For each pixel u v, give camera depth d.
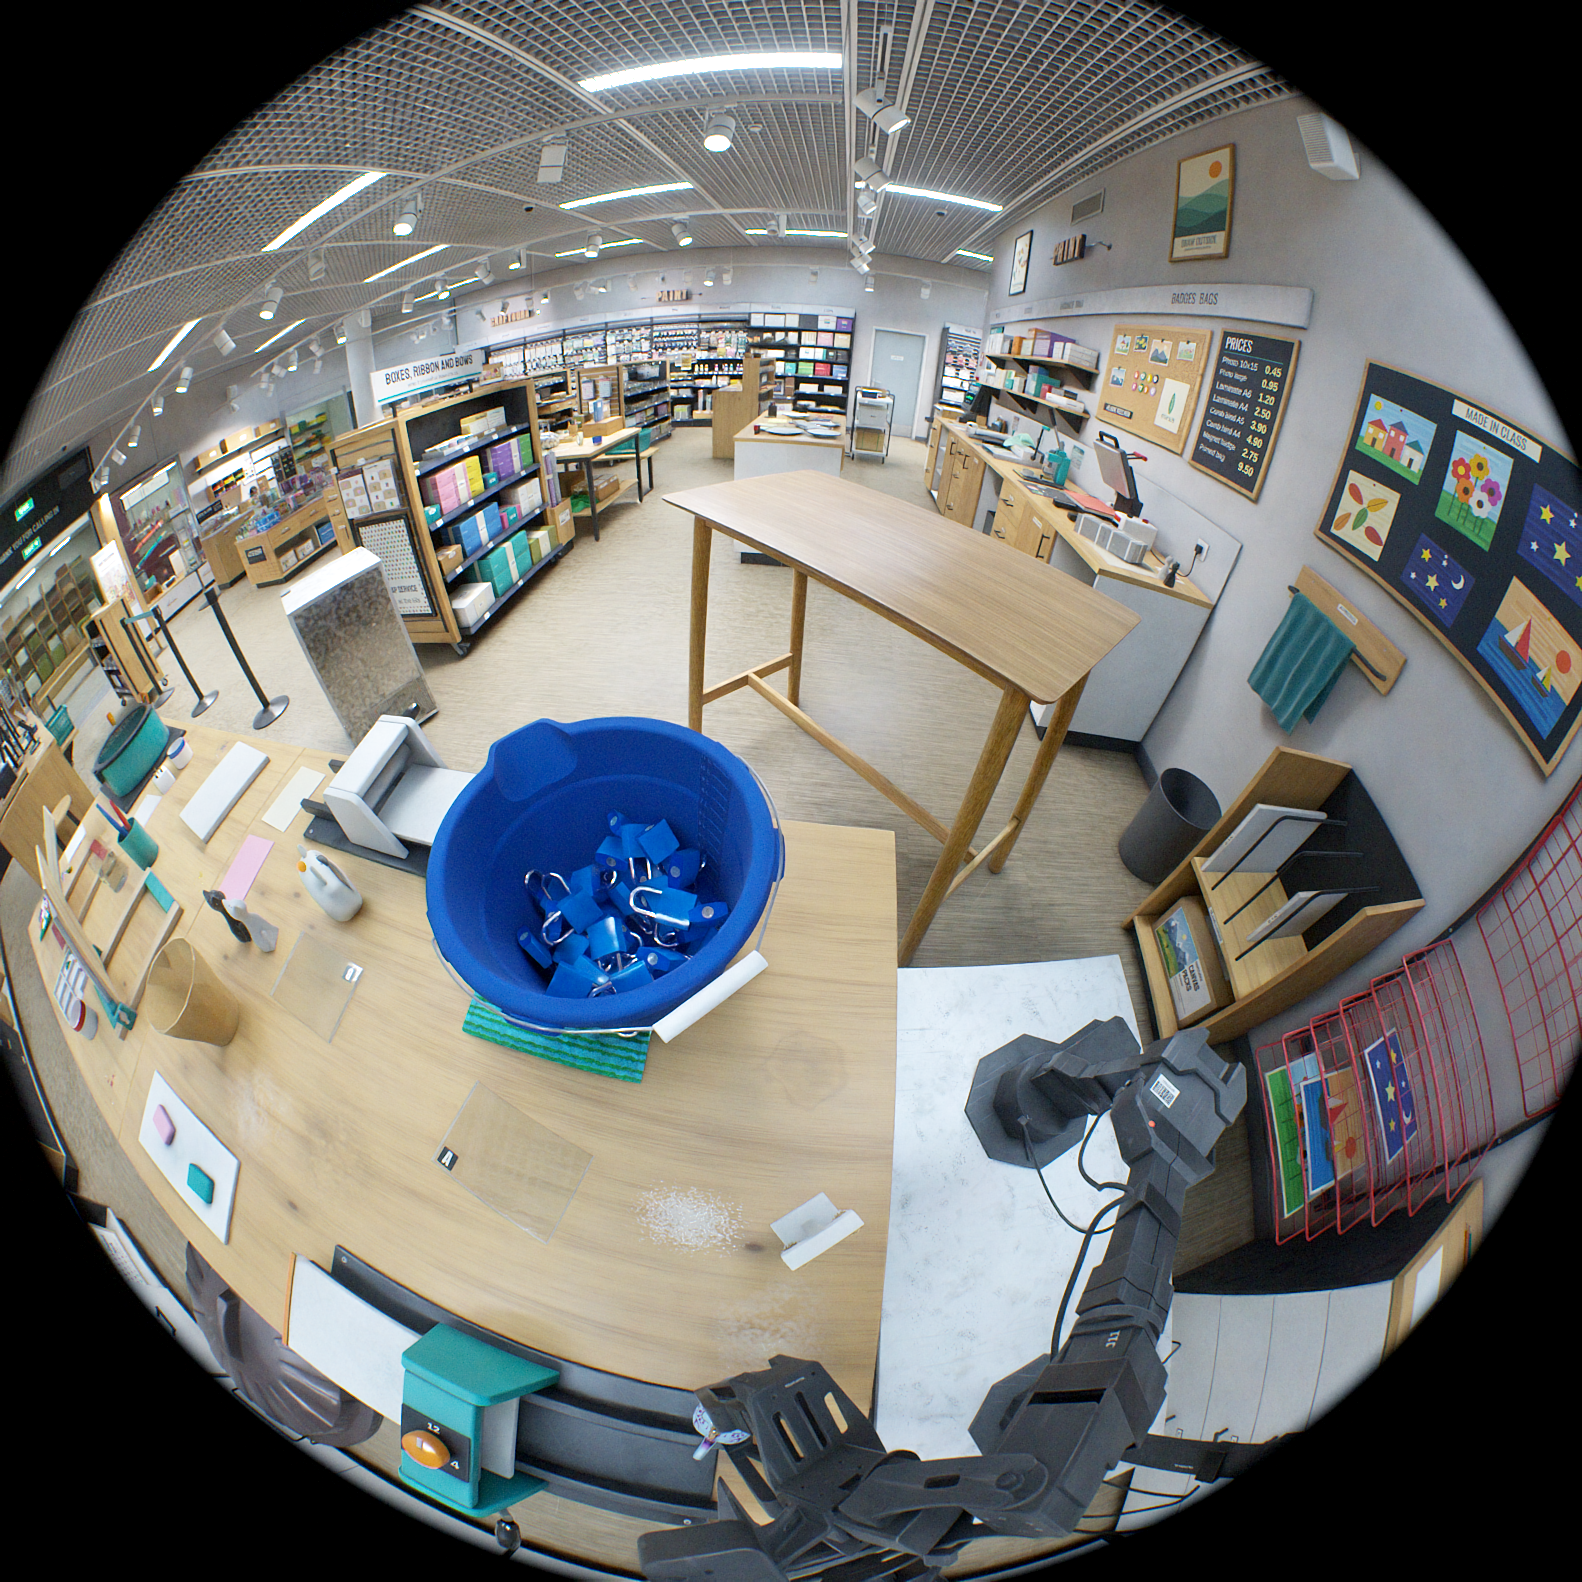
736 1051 0.499
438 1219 0.303
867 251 2.845
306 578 1.534
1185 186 0.815
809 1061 0.495
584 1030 0.318
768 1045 0.506
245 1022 0.377
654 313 6.557
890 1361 0.324
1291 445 0.995
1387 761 0.761
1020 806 1.484
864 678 2.507
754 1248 0.345
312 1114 0.335
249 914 0.436
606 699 2.295
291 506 3.366
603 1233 0.338
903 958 1.444
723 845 0.558
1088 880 1.717
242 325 1.940
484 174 1.642
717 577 3.228
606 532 3.835
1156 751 2.056
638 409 5.681
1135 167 1.057
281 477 4.278
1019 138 1.334
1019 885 1.701
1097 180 1.464
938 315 6.297
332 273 2.195
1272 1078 0.725
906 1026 0.686
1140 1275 0.118
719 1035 0.511
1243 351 1.051
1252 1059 1.069
